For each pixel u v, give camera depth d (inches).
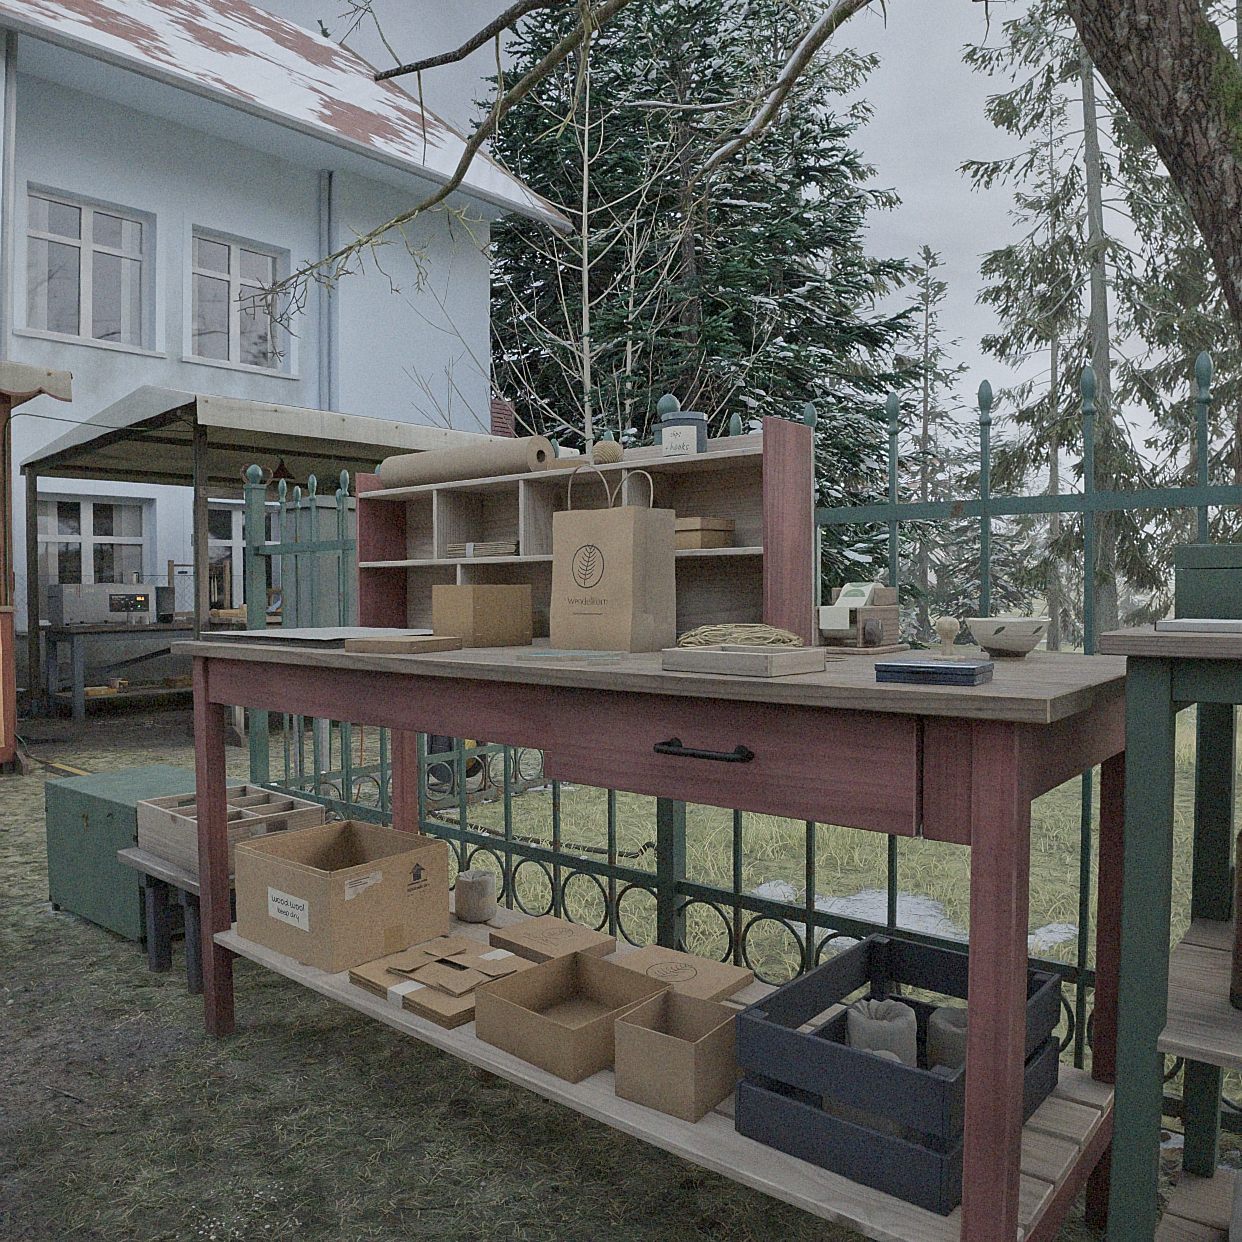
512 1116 70.12
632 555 63.31
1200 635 35.38
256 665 76.07
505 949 77.69
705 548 70.28
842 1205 44.73
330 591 155.67
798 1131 48.60
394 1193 60.64
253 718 140.63
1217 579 42.06
